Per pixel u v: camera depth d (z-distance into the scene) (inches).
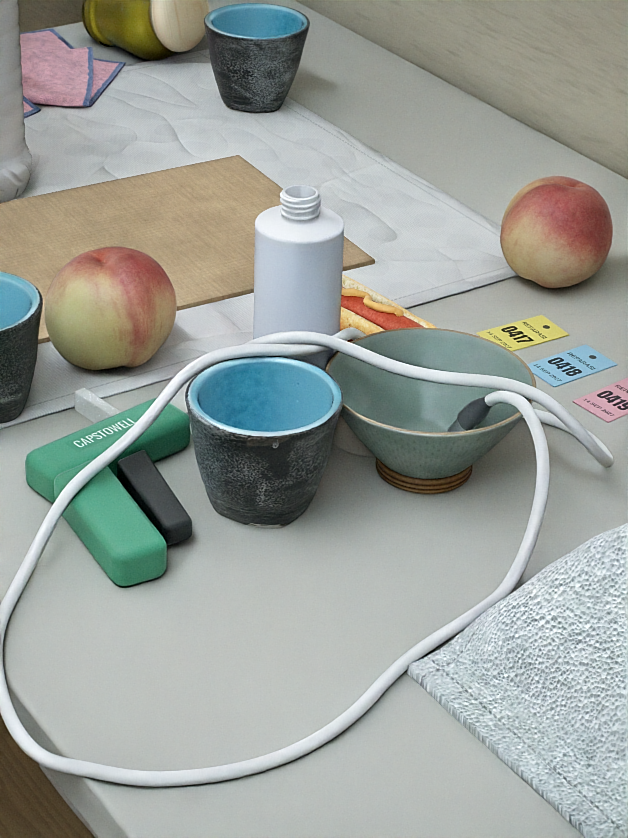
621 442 46.10
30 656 38.33
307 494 42.22
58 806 72.14
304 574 41.04
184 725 36.67
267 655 38.60
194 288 51.87
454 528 42.72
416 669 37.99
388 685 37.64
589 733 35.35
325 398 42.69
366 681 37.99
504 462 45.16
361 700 37.04
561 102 62.02
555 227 51.03
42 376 47.76
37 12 94.42
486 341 45.16
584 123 61.33
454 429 44.47
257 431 40.54
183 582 40.65
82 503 41.41
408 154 60.72
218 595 40.29
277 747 36.21
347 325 47.46
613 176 59.76
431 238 55.33
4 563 41.03
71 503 41.61
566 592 36.32
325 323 43.84
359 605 40.15
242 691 37.60
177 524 41.25
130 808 34.65
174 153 60.06
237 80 62.03
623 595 35.44
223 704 37.24
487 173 59.64
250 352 43.02
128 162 59.35
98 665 38.15
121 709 37.01
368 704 37.05
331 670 38.25
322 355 44.25
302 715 37.04
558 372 48.87
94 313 46.38
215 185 57.71
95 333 46.51
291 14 63.28
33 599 39.96
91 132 61.30
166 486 42.44
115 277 46.57
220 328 50.20
